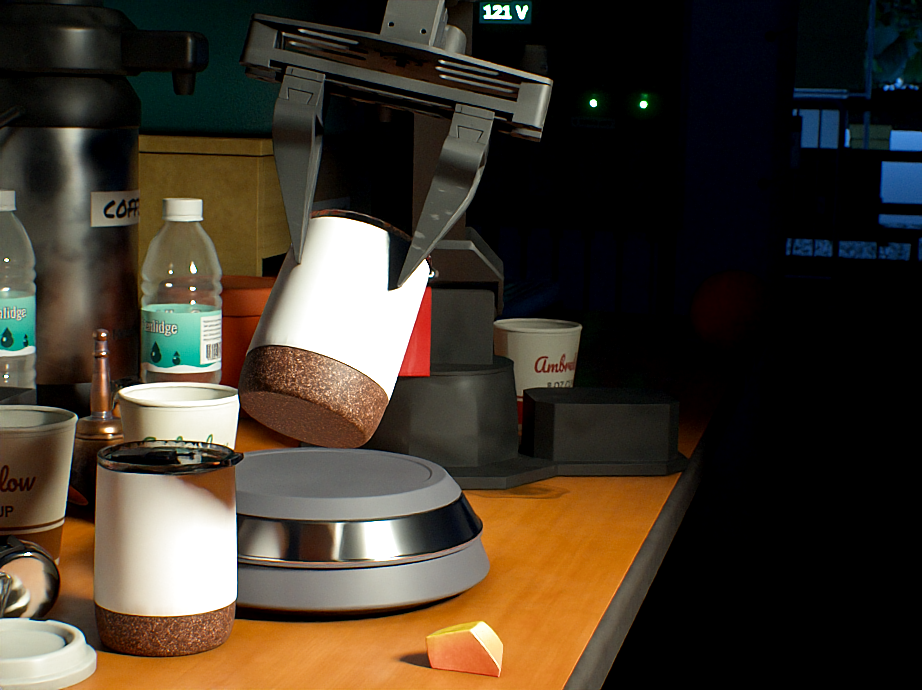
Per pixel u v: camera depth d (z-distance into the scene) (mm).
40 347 1561
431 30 881
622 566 1123
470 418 1364
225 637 939
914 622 3618
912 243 10872
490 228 3390
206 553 916
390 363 875
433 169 1338
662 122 3217
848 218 10986
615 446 1405
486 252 1385
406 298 885
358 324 863
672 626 2375
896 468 5205
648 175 3234
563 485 1357
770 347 3590
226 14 1758
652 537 1208
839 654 3396
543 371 1562
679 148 3228
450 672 906
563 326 1620
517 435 1408
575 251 3656
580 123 3249
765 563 3643
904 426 5906
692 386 1854
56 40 1529
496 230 3390
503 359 1431
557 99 3254
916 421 6007
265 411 881
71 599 1018
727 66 3545
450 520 1029
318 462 1096
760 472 3624
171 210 1394
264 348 863
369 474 1065
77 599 1019
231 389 1199
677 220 3261
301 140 865
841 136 9371
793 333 8284
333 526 987
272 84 1773
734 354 2005
